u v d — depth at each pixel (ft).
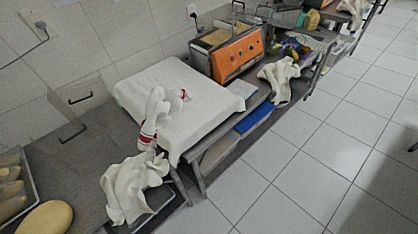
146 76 3.619
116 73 3.652
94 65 3.306
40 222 2.048
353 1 4.877
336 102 6.640
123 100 3.367
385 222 4.160
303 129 5.977
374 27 10.005
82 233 2.204
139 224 3.844
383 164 5.032
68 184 2.628
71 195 2.520
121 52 3.509
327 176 4.930
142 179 2.489
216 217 4.477
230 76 3.698
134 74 3.742
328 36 4.809
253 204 4.608
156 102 2.675
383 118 6.031
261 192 4.784
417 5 11.412
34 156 2.991
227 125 3.119
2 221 2.307
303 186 4.805
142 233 3.787
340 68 7.900
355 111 6.307
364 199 4.499
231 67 3.595
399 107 6.281
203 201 4.742
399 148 5.303
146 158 2.785
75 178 2.682
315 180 4.884
